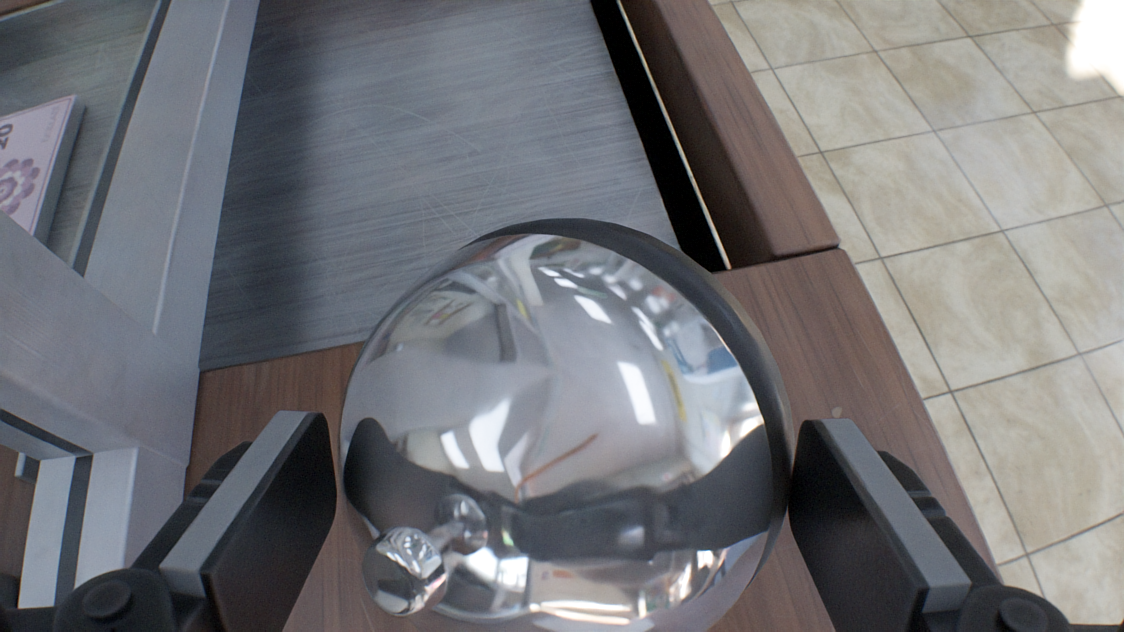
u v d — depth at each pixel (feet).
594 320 0.290
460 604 0.273
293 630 0.572
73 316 0.537
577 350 0.281
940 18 5.571
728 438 0.284
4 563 0.621
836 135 4.866
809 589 0.553
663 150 1.091
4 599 0.573
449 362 0.294
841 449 0.283
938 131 4.794
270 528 0.262
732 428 0.288
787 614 0.543
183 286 0.747
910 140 4.768
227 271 1.032
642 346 0.285
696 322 0.311
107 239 0.755
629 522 0.261
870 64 5.290
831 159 4.734
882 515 0.238
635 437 0.266
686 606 0.272
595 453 0.265
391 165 1.133
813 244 0.769
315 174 1.139
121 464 0.583
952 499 0.580
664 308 0.308
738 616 0.547
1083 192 4.327
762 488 0.297
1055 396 3.515
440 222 1.047
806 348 0.690
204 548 0.224
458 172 1.108
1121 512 3.062
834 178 4.629
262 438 0.296
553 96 1.195
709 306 0.338
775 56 5.448
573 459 0.264
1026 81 5.023
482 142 1.144
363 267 1.010
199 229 0.813
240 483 0.263
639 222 1.008
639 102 1.164
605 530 0.260
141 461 0.595
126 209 0.781
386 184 1.108
